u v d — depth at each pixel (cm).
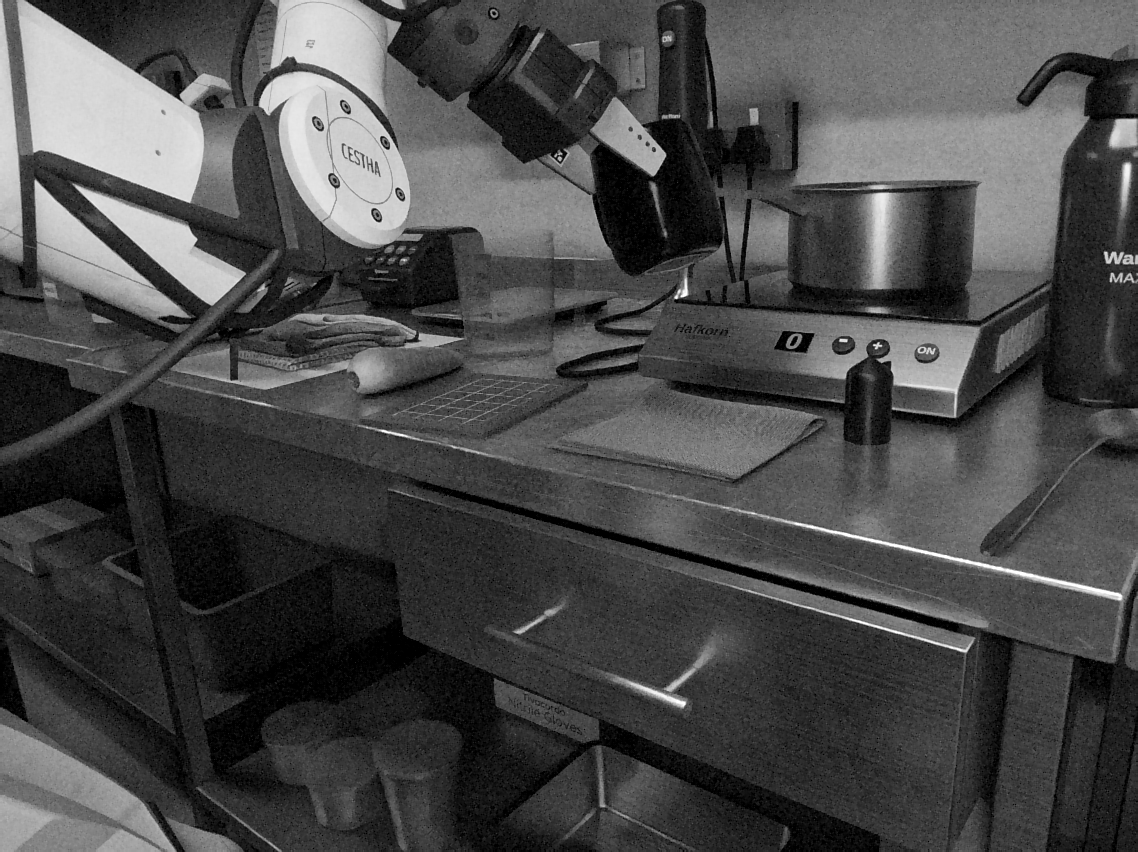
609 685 57.5
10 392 233.3
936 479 58.9
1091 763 114.7
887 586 50.5
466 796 128.9
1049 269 103.7
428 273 140.1
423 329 122.2
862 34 110.3
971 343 70.3
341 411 82.9
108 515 219.7
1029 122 101.2
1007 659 55.5
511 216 153.9
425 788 130.9
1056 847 112.9
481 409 80.0
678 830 117.3
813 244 86.5
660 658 60.1
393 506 74.7
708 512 57.1
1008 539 48.3
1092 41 95.2
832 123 115.5
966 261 85.2
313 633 170.6
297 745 142.1
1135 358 70.1
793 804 123.8
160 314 37.7
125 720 191.8
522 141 66.3
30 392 237.2
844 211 83.1
